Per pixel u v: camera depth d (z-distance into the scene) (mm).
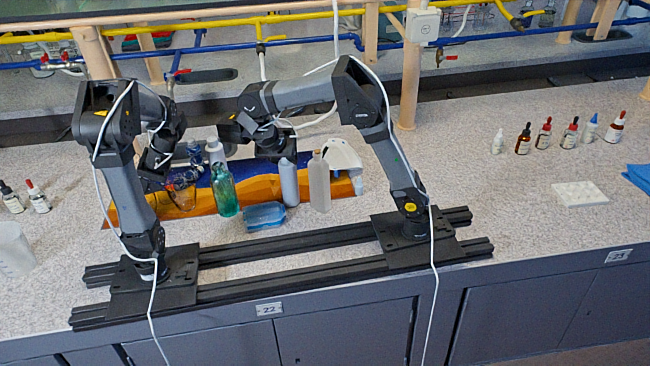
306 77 894
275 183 1338
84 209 1276
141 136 1573
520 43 2101
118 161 814
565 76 2036
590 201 1211
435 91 1971
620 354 1563
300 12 3872
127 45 2176
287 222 1205
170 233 1188
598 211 1199
